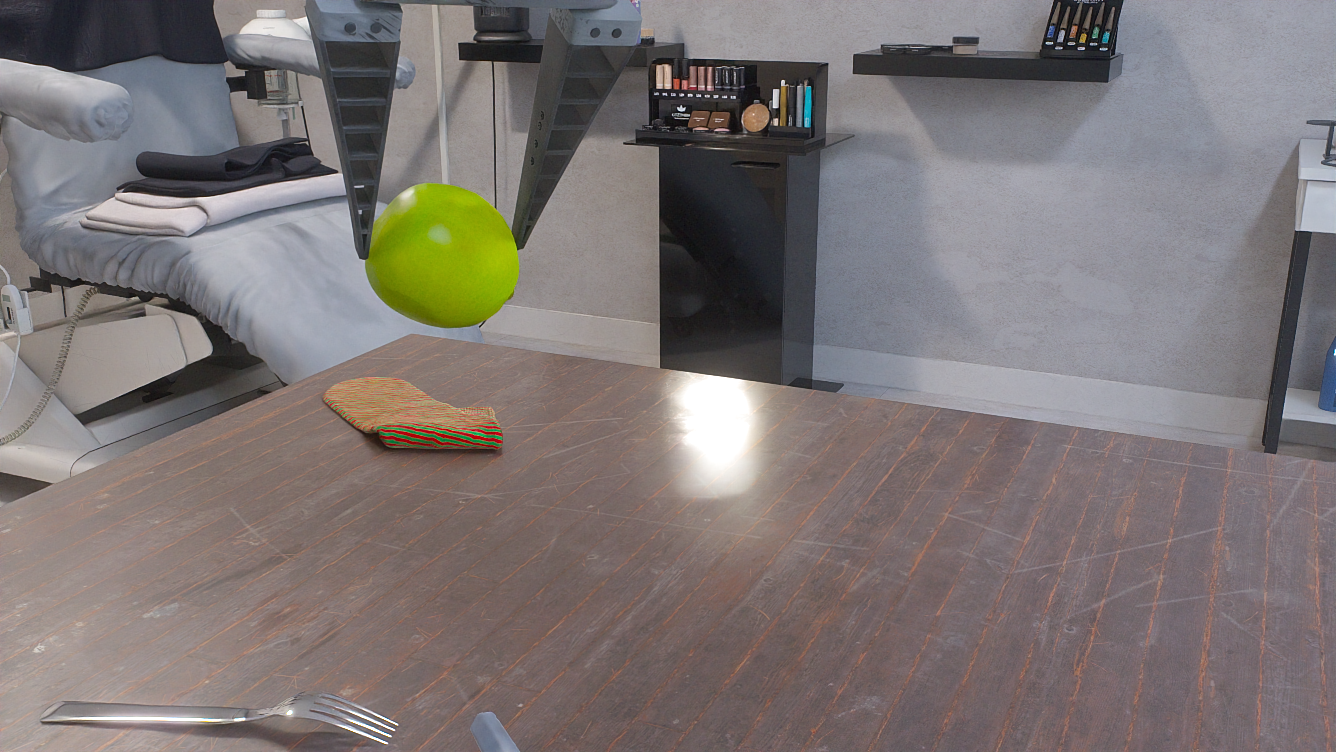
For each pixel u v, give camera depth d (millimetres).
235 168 2791
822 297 3691
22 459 2832
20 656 779
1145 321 3323
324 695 706
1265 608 832
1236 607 834
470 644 790
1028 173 3342
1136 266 3293
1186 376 3318
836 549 916
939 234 3490
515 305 4162
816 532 943
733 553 910
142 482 1038
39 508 989
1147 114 3178
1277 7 2992
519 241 614
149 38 2887
